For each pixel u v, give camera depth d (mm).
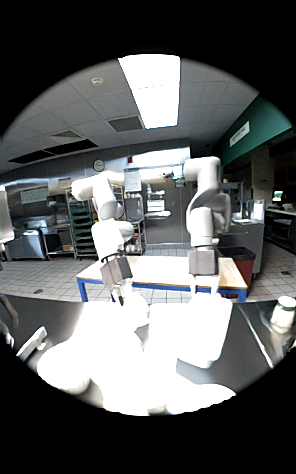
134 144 3719
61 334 518
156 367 309
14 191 4402
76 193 664
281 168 5941
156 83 1621
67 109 1936
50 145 3112
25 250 3884
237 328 491
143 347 416
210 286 734
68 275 3082
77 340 493
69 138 2849
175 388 330
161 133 3218
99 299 2233
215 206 785
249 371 337
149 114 2372
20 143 2648
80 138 2937
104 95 1765
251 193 4708
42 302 714
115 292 486
